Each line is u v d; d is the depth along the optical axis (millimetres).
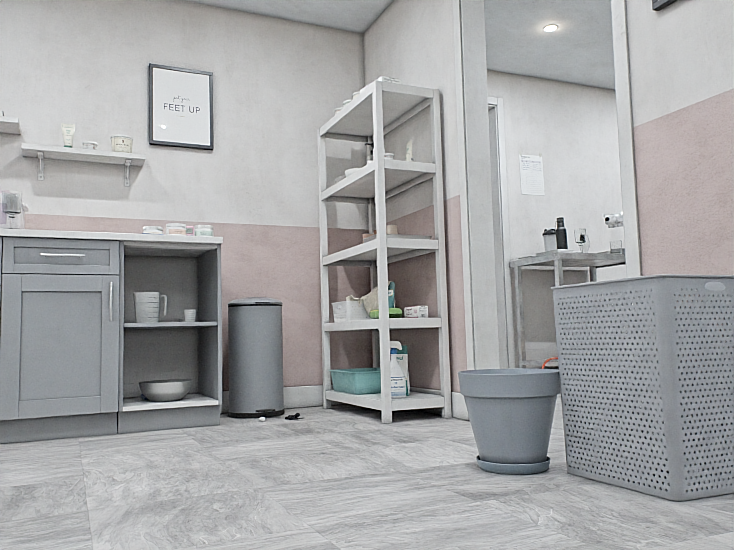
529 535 1292
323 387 3707
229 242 3708
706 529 1312
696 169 1952
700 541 1240
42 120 3377
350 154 4069
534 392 1822
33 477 2016
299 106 3959
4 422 2755
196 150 3681
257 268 3760
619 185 5230
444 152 3255
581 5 3919
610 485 1693
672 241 2024
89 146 3342
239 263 3720
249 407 3341
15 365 2732
